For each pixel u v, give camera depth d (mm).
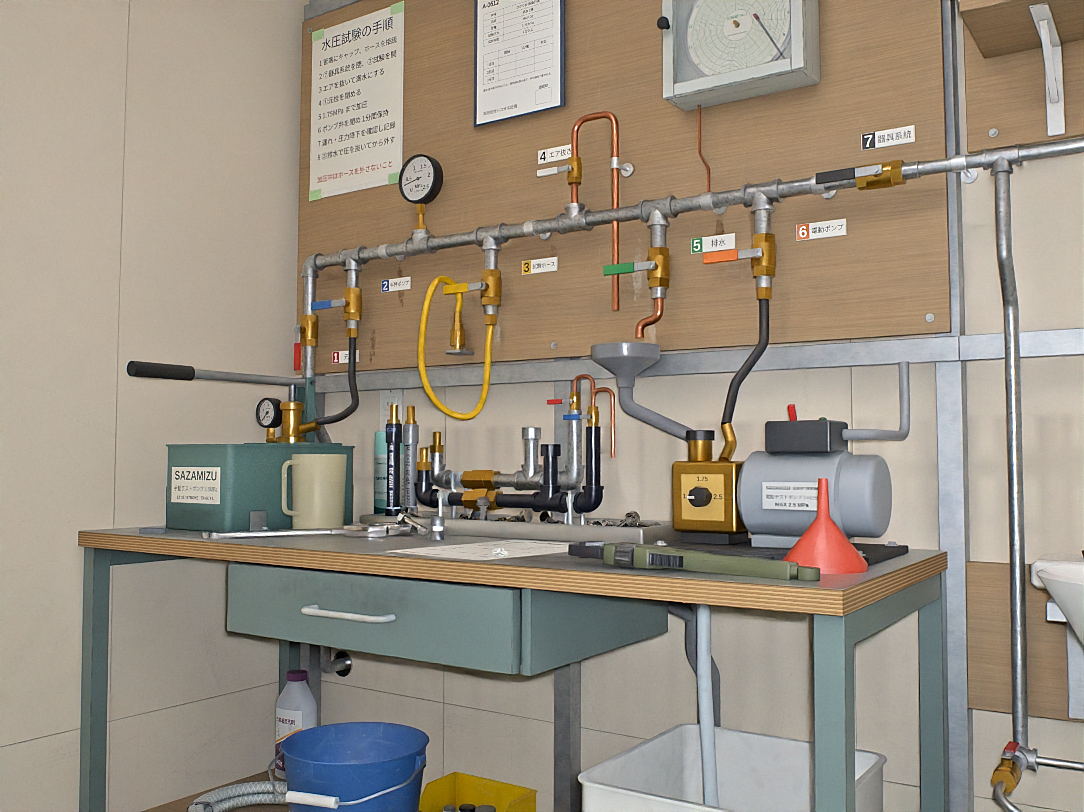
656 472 1918
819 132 1690
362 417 2363
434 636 1398
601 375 1926
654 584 1211
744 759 1628
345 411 2134
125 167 2079
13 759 1841
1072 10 1385
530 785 2045
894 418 1670
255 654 2327
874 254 1628
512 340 2034
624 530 1628
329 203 2356
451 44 2166
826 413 1736
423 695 2217
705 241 1799
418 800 1713
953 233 1588
